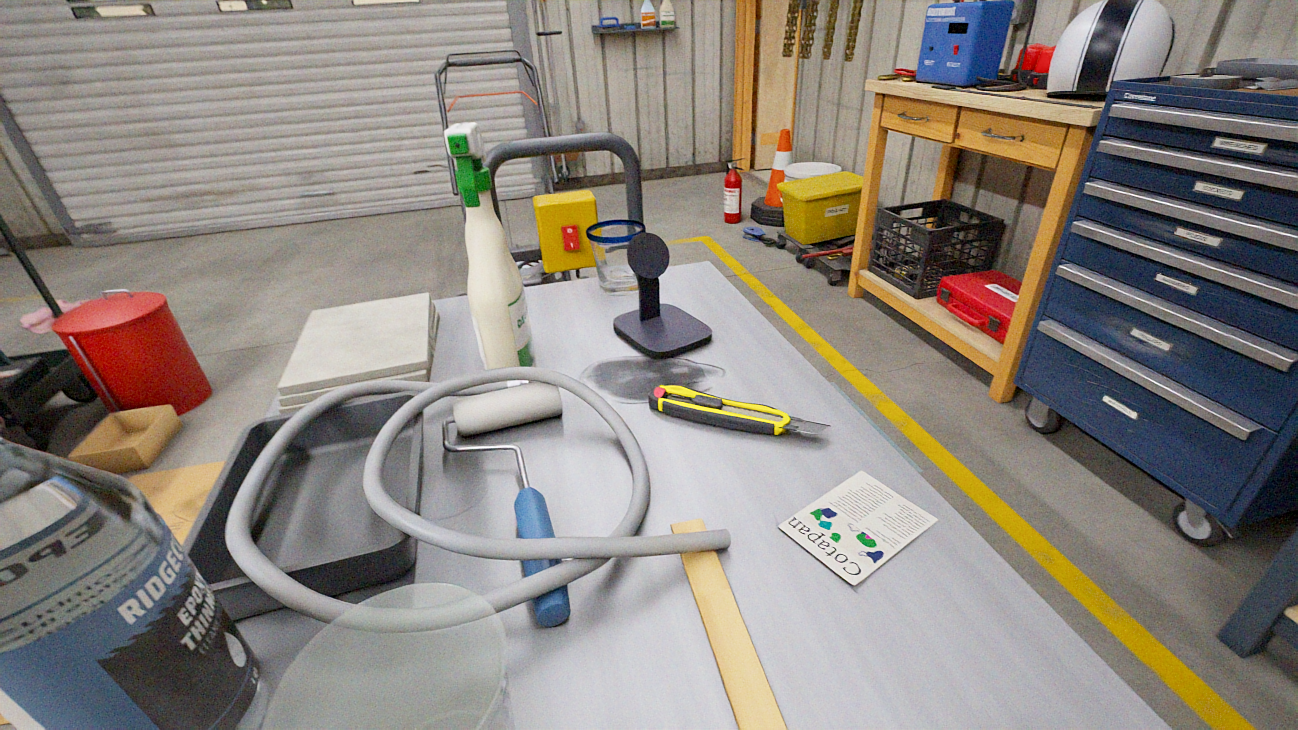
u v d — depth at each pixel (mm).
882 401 1955
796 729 326
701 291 847
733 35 4382
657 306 750
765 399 604
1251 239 1138
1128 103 1314
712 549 429
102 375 1924
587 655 370
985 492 1572
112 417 1952
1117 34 1422
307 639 389
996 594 393
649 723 332
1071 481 1591
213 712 306
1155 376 1349
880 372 2109
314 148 3999
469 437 572
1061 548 1401
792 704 338
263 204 4076
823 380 629
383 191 4229
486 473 525
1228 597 1267
